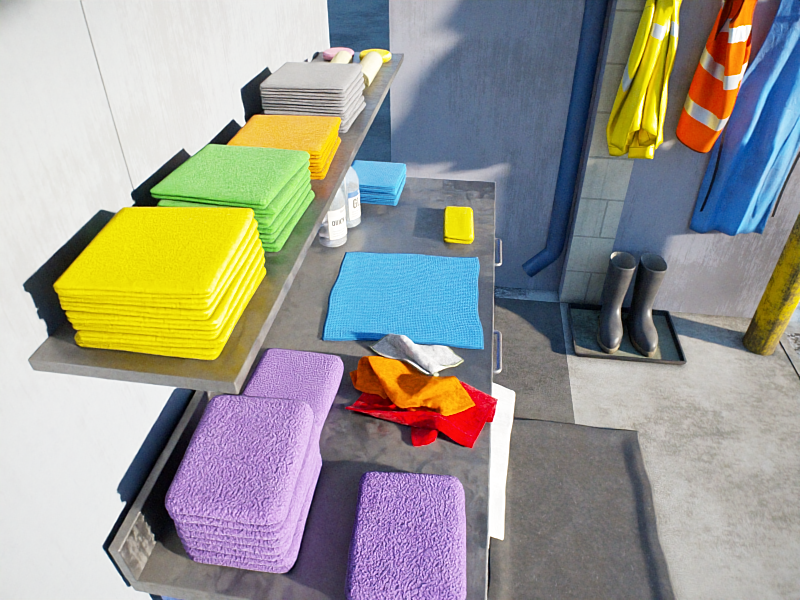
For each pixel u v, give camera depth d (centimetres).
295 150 99.7
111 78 82.7
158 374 68.6
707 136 226.1
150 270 67.7
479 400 123.8
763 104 224.2
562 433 230.8
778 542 192.2
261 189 87.6
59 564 79.0
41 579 75.3
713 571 184.9
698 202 256.5
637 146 236.4
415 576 90.9
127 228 75.5
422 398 121.4
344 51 168.4
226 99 122.1
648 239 273.4
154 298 65.8
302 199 99.2
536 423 234.6
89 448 84.7
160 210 79.3
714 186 247.2
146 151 93.8
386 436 119.1
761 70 217.1
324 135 113.1
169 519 103.6
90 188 80.5
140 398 98.1
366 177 199.9
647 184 257.1
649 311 271.9
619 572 184.6
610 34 223.8
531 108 254.3
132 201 91.1
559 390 252.1
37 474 73.8
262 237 88.7
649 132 223.0
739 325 286.3
